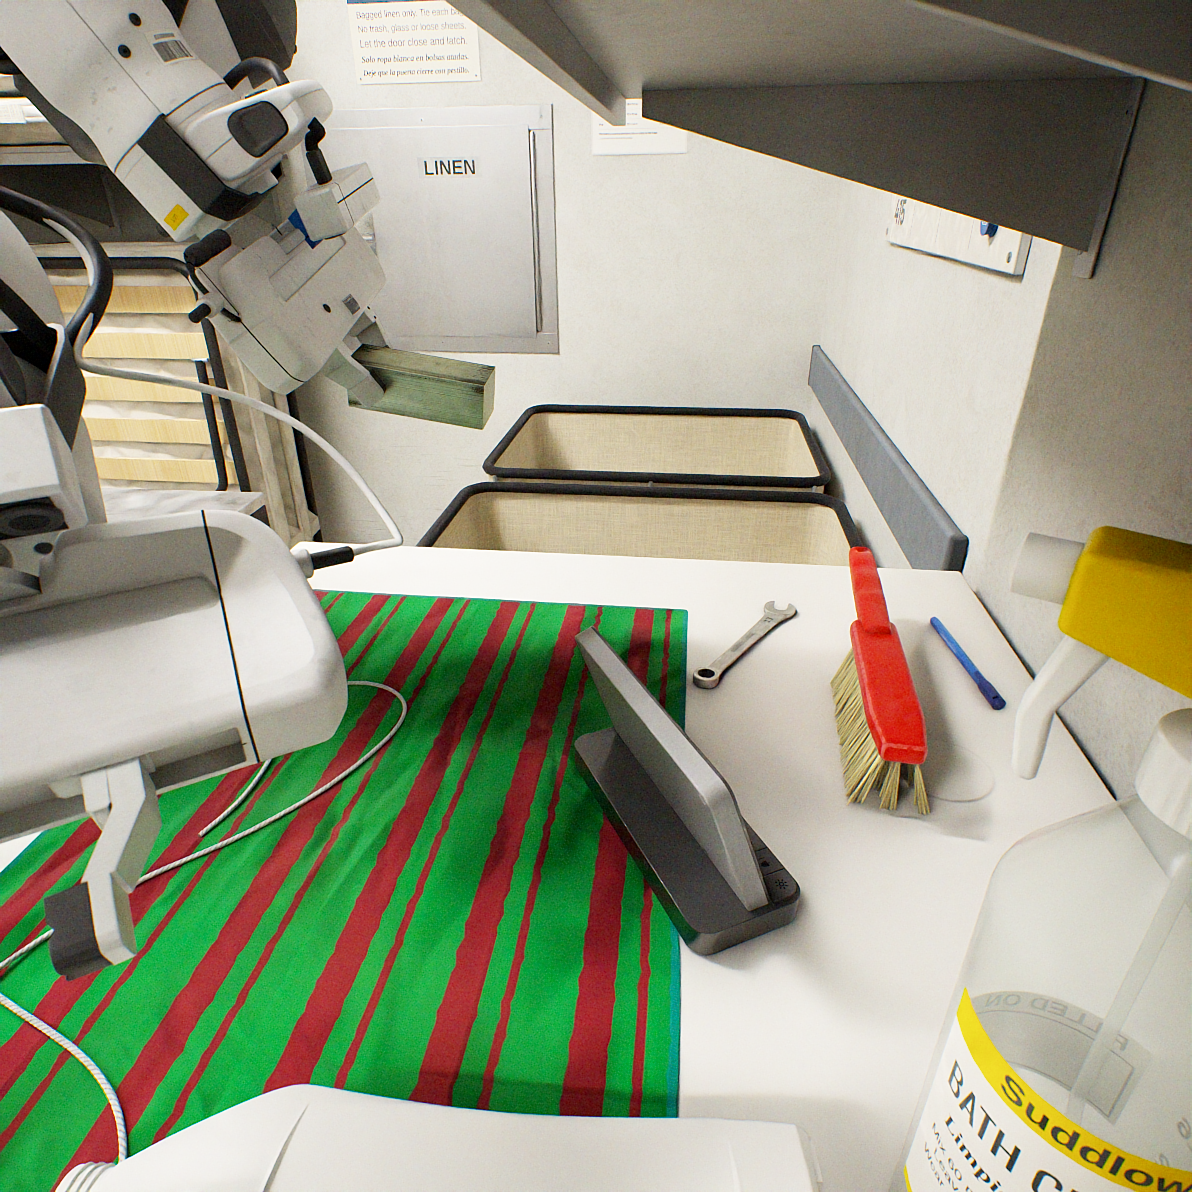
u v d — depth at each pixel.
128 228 2.038
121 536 0.230
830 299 1.827
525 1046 0.369
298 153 1.900
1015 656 0.675
